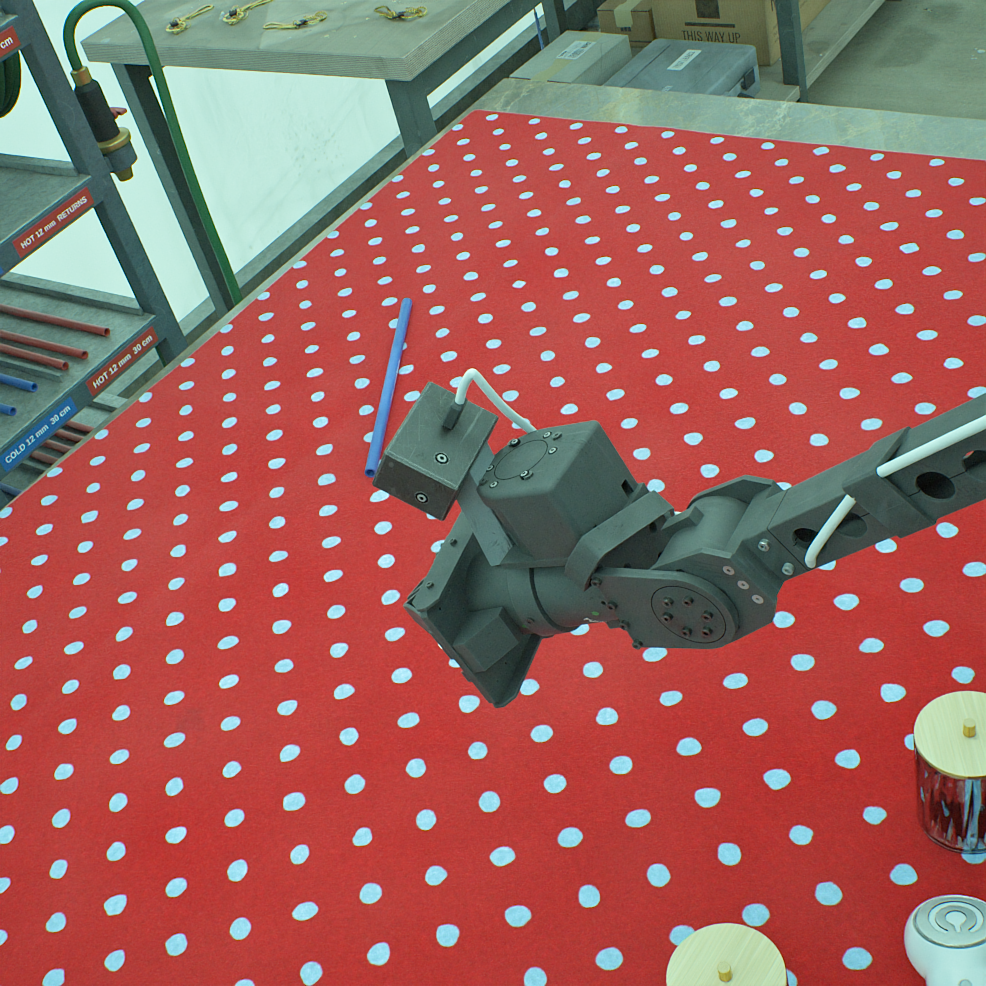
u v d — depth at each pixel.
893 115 1.639
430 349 1.479
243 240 3.237
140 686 1.193
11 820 1.109
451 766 1.047
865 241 1.445
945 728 0.861
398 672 1.134
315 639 1.187
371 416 1.415
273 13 2.176
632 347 1.399
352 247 1.695
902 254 1.411
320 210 3.365
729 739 1.003
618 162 1.695
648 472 1.249
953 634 1.026
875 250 1.428
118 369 1.813
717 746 1.001
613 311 1.456
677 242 1.529
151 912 1.008
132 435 1.495
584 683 1.078
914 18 3.635
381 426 1.379
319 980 0.932
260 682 1.163
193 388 1.536
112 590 1.300
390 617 1.186
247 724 1.130
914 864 0.892
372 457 1.342
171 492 1.399
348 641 1.176
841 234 1.465
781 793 0.958
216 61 2.144
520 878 0.957
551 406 1.357
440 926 0.943
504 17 2.135
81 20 2.720
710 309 1.416
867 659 1.029
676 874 0.929
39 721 1.188
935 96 3.291
